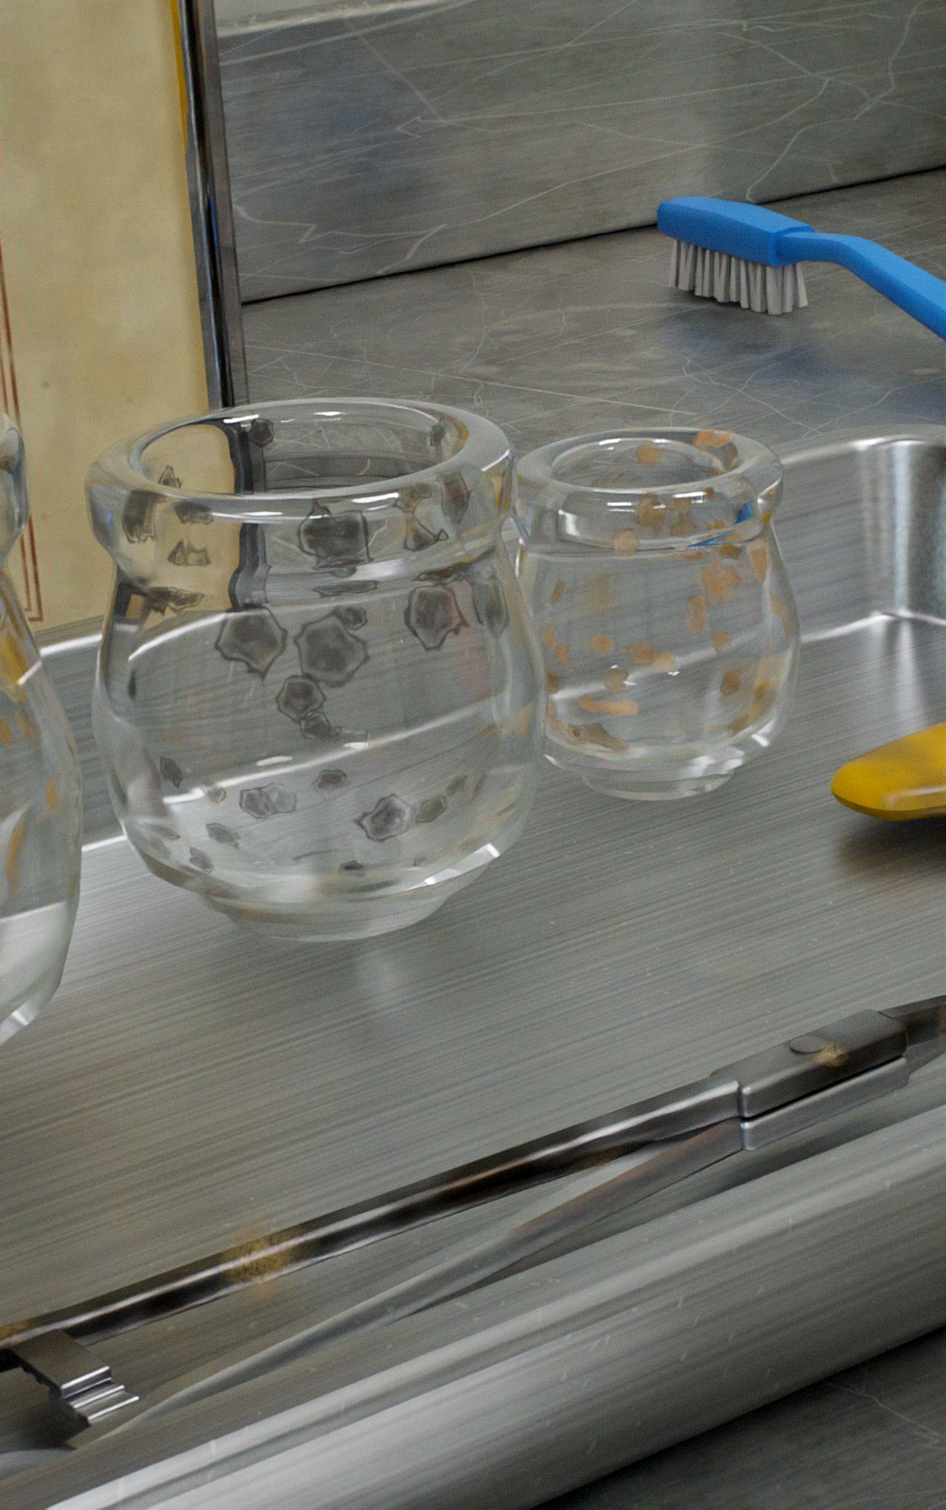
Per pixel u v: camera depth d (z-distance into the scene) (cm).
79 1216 40.4
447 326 83.7
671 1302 33.6
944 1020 41.7
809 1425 35.3
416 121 88.7
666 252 90.3
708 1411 34.8
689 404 75.1
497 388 77.6
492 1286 31.8
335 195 87.9
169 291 54.1
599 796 52.4
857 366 77.4
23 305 52.9
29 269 52.7
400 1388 30.5
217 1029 45.2
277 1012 45.5
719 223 83.2
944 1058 43.0
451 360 80.4
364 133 87.9
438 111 88.9
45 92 51.8
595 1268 32.0
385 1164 41.2
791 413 73.8
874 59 96.3
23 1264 39.4
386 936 47.7
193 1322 37.8
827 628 59.1
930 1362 36.3
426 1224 39.7
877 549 59.5
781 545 58.5
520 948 47.1
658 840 50.5
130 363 53.9
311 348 82.4
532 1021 44.8
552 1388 33.1
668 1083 42.8
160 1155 41.8
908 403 74.0
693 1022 44.4
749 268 82.9
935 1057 42.0
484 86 89.5
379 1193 40.5
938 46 97.4
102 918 49.0
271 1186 40.8
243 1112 42.7
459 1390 32.3
